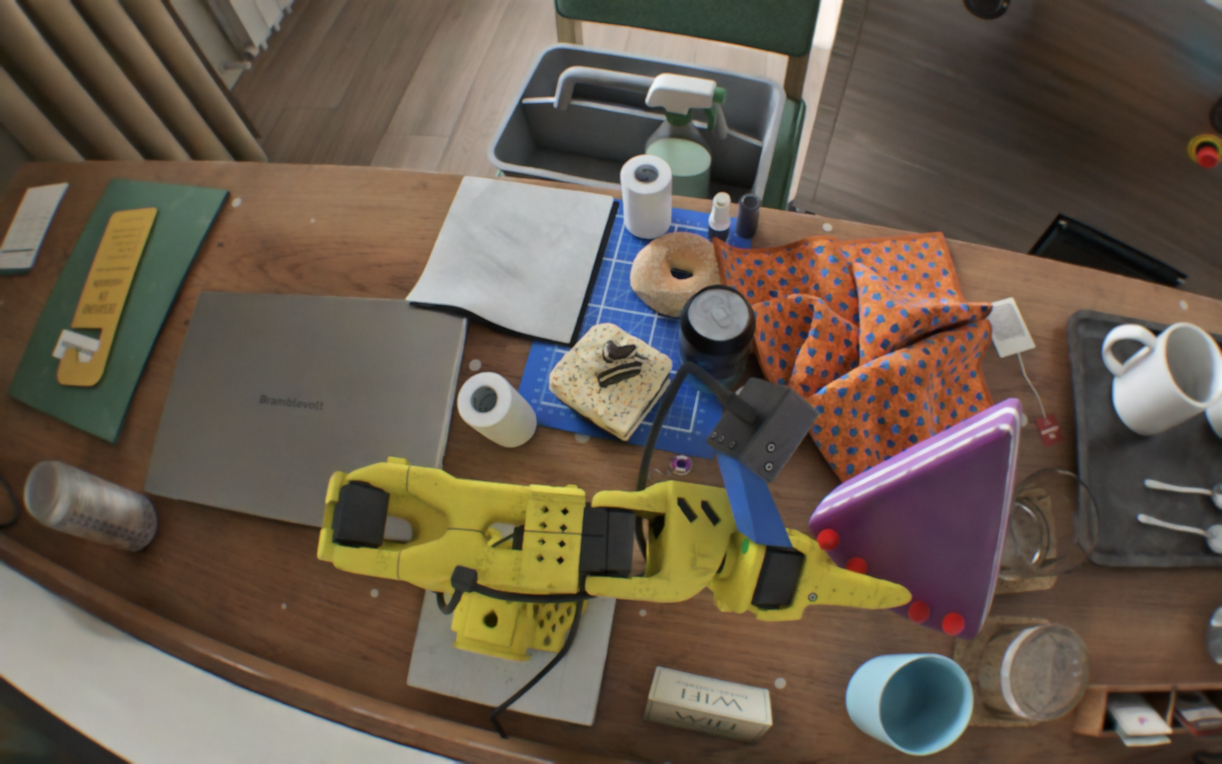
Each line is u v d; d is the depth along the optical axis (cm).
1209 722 39.9
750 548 35.2
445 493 35.1
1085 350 59.6
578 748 49.3
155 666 40.7
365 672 52.0
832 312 58.2
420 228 68.6
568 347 62.3
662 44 180.6
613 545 34.1
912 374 53.8
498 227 67.8
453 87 178.2
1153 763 43.9
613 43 181.6
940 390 57.7
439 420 58.7
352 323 62.9
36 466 44.8
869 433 55.2
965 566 33.6
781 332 59.7
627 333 62.6
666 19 101.3
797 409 32.5
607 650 52.3
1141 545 51.8
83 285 68.5
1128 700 44.8
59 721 10.6
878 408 55.0
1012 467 32.4
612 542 34.2
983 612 34.1
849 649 51.2
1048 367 59.6
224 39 166.6
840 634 51.8
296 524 57.2
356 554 33.5
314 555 56.0
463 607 46.1
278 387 60.7
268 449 58.3
